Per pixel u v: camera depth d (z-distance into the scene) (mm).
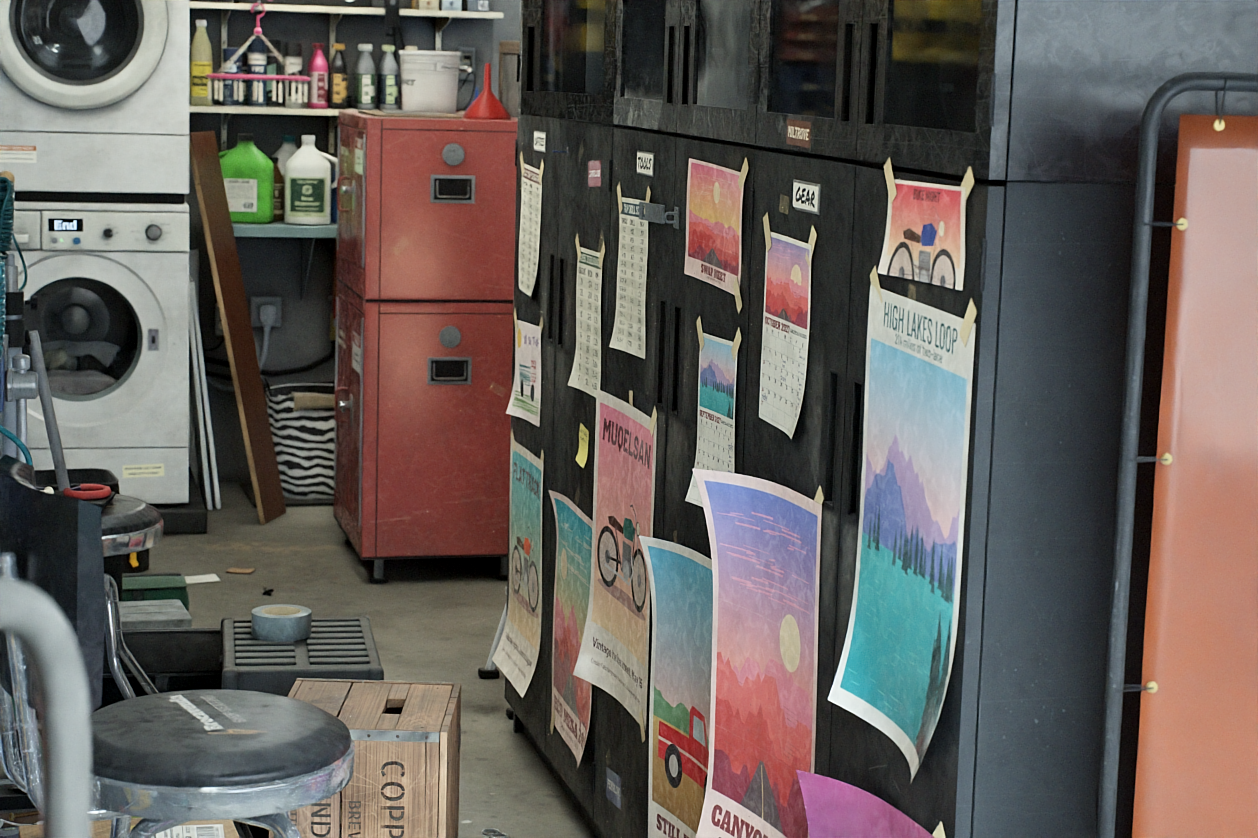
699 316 3896
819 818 3192
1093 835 2880
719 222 3786
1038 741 2843
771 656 3507
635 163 4317
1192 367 2565
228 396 8614
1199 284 2551
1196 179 2530
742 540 3583
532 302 5220
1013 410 2770
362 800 3908
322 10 8190
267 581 7055
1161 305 2795
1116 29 2729
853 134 3168
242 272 8558
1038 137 2726
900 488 3000
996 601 2802
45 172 7470
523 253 5301
